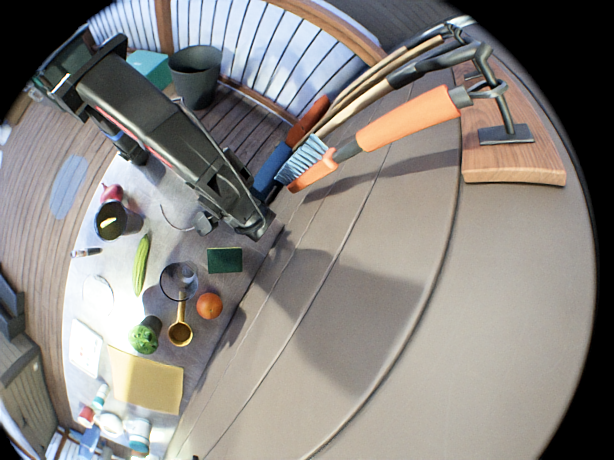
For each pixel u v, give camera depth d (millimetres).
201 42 577
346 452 101
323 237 320
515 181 55
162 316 480
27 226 526
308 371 196
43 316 746
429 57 95
